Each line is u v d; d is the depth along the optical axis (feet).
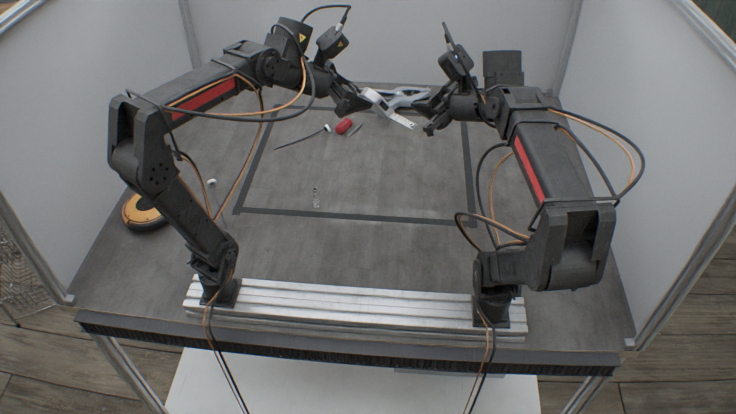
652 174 2.999
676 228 2.666
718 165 2.273
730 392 5.560
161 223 3.645
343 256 3.534
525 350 2.996
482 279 2.800
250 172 4.190
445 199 3.962
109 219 3.779
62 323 6.325
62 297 3.120
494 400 4.917
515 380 5.075
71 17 3.069
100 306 3.180
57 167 3.102
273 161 4.298
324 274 3.417
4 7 7.253
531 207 3.900
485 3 4.551
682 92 2.642
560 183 1.903
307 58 2.761
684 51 2.609
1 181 2.568
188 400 4.876
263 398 4.927
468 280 3.383
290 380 5.082
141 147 2.017
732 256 7.233
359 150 4.411
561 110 2.464
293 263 3.485
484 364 2.989
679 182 2.660
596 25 4.027
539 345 3.009
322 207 3.891
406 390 5.012
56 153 3.080
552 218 1.767
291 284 3.189
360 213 3.845
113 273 3.389
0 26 2.349
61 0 2.931
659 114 2.924
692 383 5.702
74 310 3.200
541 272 1.865
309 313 3.030
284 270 3.439
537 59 4.899
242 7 4.769
